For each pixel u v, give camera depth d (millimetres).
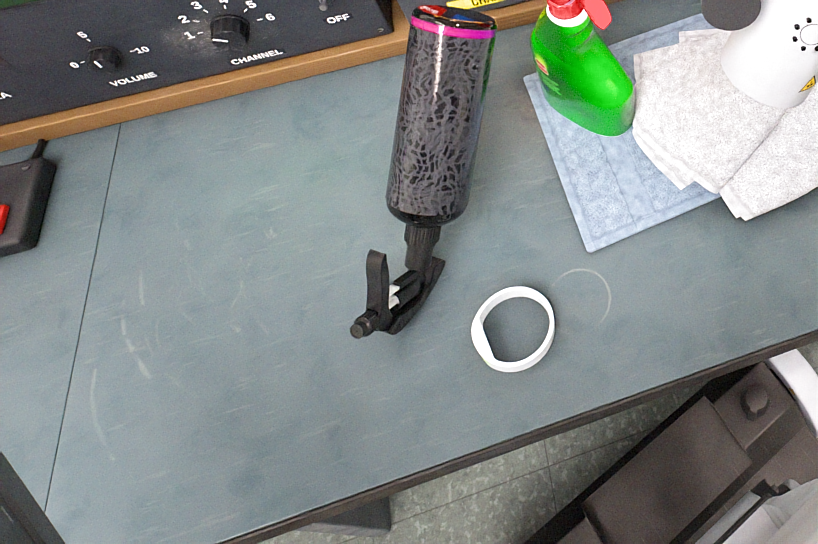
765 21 409
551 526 1027
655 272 679
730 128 711
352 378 619
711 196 723
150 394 609
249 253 685
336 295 662
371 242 694
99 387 612
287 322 647
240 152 752
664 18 871
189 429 593
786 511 493
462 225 705
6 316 647
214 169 740
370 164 745
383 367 624
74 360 626
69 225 701
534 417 602
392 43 812
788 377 1141
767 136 721
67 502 561
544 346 619
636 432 1269
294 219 707
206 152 752
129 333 639
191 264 678
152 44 716
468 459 584
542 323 649
